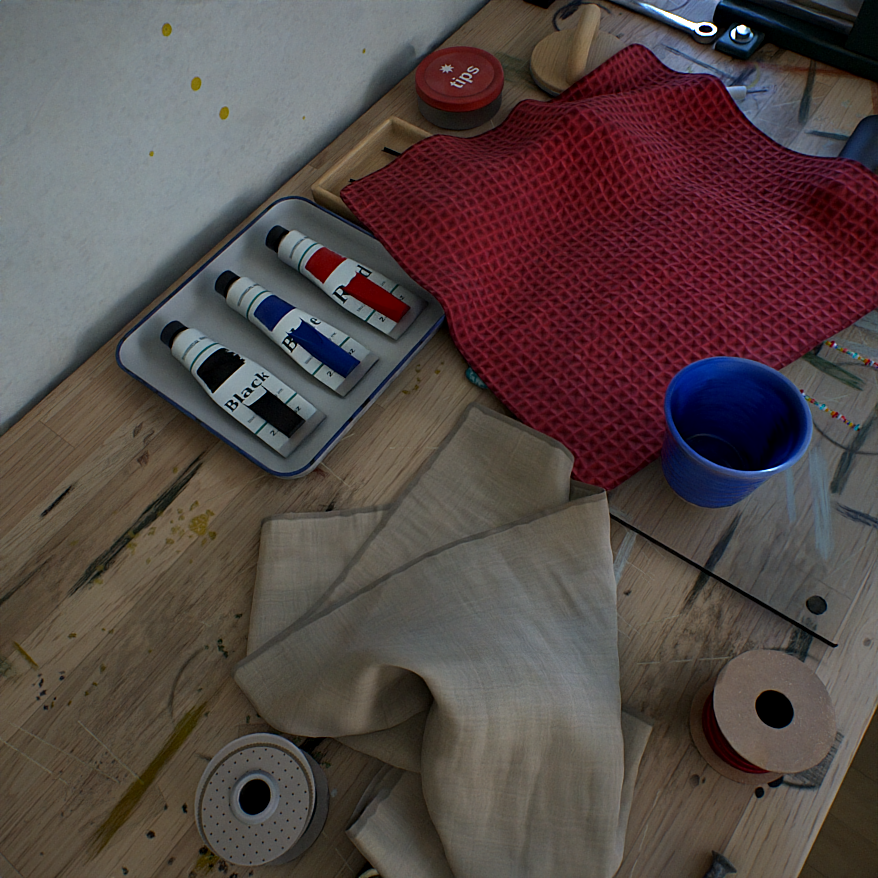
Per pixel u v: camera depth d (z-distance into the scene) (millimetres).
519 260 654
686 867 439
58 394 612
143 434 591
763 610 507
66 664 509
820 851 1189
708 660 493
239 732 484
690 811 453
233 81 618
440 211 640
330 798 464
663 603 512
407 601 503
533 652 459
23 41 470
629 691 486
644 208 668
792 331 595
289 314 613
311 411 586
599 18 755
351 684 437
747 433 525
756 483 473
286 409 584
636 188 673
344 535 542
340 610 510
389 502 555
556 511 526
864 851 1186
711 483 478
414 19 765
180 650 510
